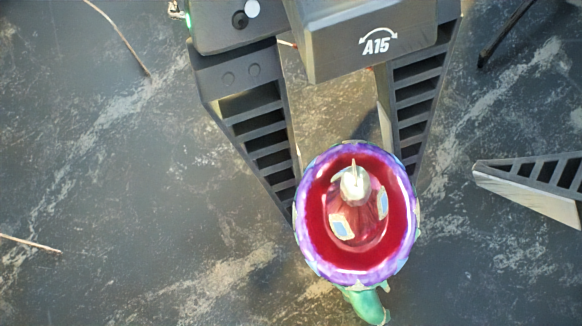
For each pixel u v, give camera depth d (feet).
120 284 1.835
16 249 1.877
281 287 1.808
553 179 1.198
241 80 1.224
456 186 1.848
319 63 0.970
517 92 1.905
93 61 2.006
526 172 1.244
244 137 1.266
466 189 1.844
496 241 1.805
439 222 1.826
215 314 1.800
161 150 1.924
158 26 2.022
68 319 1.820
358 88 1.936
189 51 1.249
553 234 1.800
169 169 1.909
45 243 1.876
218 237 1.852
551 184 1.196
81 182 1.914
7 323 1.827
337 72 0.987
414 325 1.763
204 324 1.795
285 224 1.850
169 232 1.863
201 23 1.157
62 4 2.060
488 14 1.969
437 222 1.827
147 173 1.909
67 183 1.916
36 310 1.831
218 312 1.801
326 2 0.948
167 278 1.832
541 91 1.901
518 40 1.943
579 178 1.181
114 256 1.856
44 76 2.003
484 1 1.980
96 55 2.010
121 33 2.024
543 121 1.879
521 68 1.922
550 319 1.747
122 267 1.847
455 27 1.262
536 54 1.930
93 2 2.055
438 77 1.298
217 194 1.882
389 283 1.794
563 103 1.889
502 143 1.871
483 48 1.895
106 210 1.890
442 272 1.793
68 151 1.940
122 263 1.849
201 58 1.228
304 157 1.894
